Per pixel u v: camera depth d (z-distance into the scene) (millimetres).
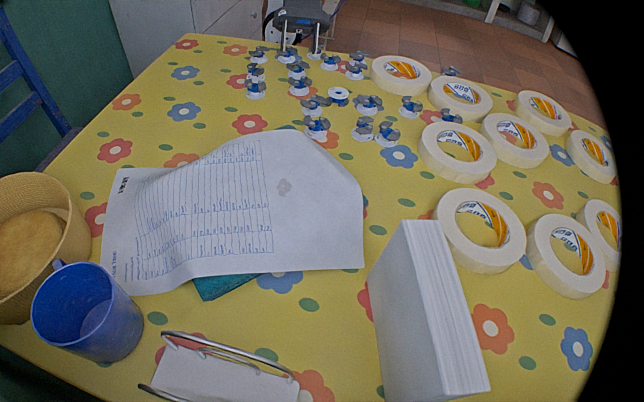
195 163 412
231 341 332
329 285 370
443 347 209
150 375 310
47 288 276
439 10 2922
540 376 302
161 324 341
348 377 311
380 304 322
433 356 209
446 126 511
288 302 357
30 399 273
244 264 333
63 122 977
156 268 377
